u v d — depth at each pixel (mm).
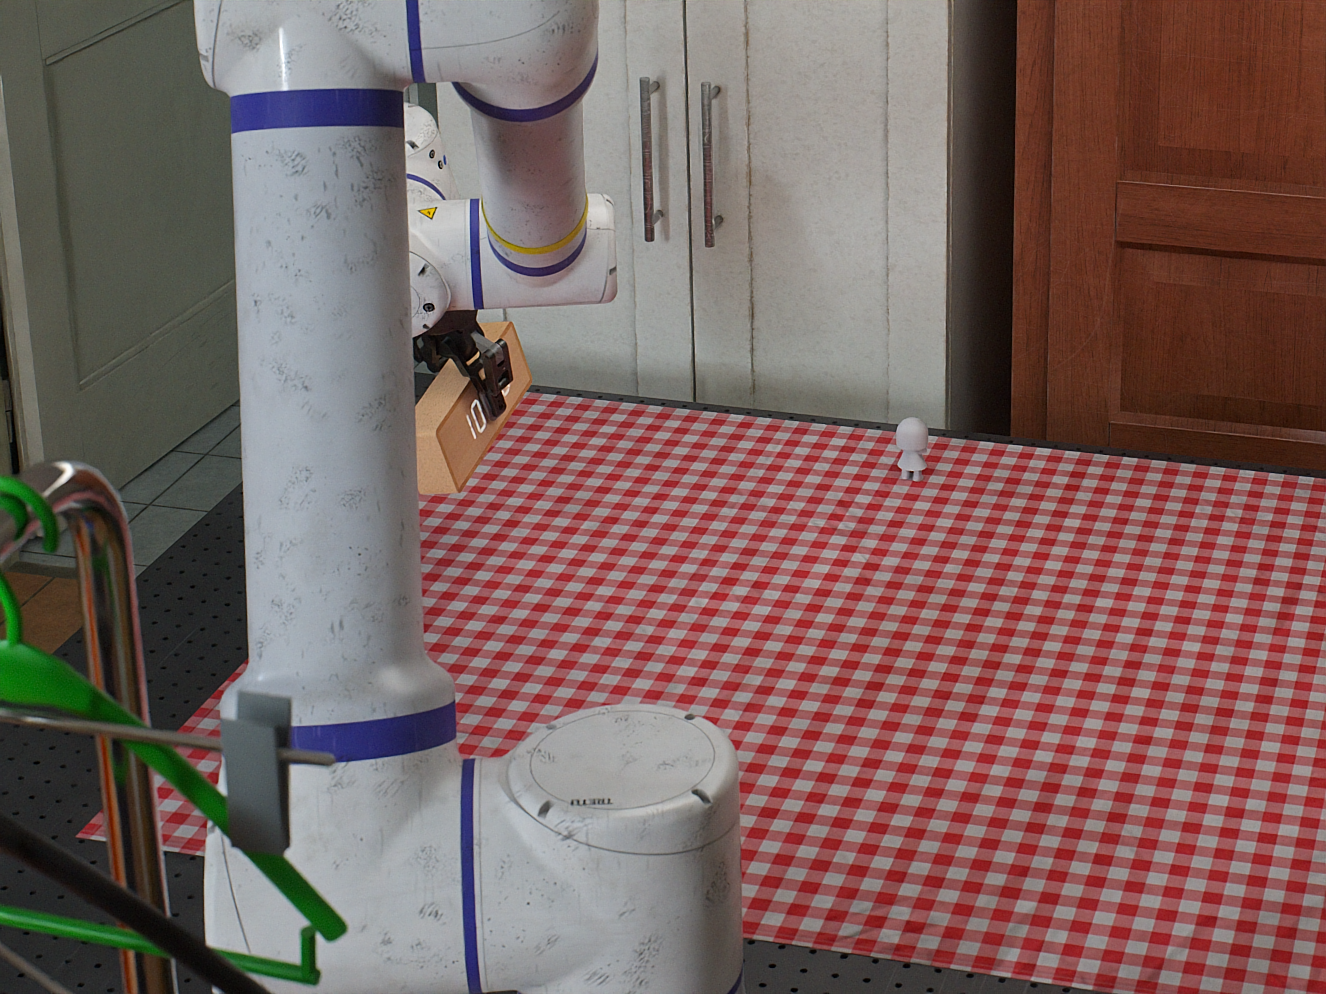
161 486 4681
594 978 1845
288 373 1839
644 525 2838
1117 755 2429
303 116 1846
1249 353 3123
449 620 2646
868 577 2737
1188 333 3132
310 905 1203
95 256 4532
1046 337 3196
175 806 2337
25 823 2312
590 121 3209
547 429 3055
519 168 2135
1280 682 2551
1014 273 3179
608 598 2690
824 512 2870
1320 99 3008
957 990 2110
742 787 2374
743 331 3246
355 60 1861
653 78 3165
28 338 4363
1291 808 2352
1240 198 3064
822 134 3151
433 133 2500
